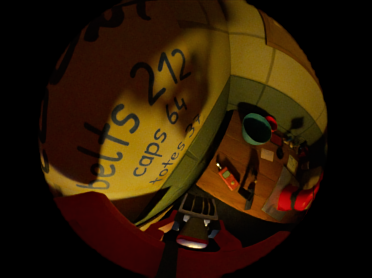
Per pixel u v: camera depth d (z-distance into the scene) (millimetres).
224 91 276
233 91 363
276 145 249
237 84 306
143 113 62
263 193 185
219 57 127
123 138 54
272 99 200
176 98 86
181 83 80
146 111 63
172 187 251
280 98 154
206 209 66
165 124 92
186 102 106
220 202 779
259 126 306
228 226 497
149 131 76
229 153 371
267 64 102
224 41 105
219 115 359
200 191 973
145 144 79
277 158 219
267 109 266
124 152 59
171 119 97
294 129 141
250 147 332
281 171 171
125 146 58
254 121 324
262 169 249
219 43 96
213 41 80
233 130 417
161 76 56
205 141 323
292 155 149
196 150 267
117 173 57
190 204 74
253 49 96
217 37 79
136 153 72
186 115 121
